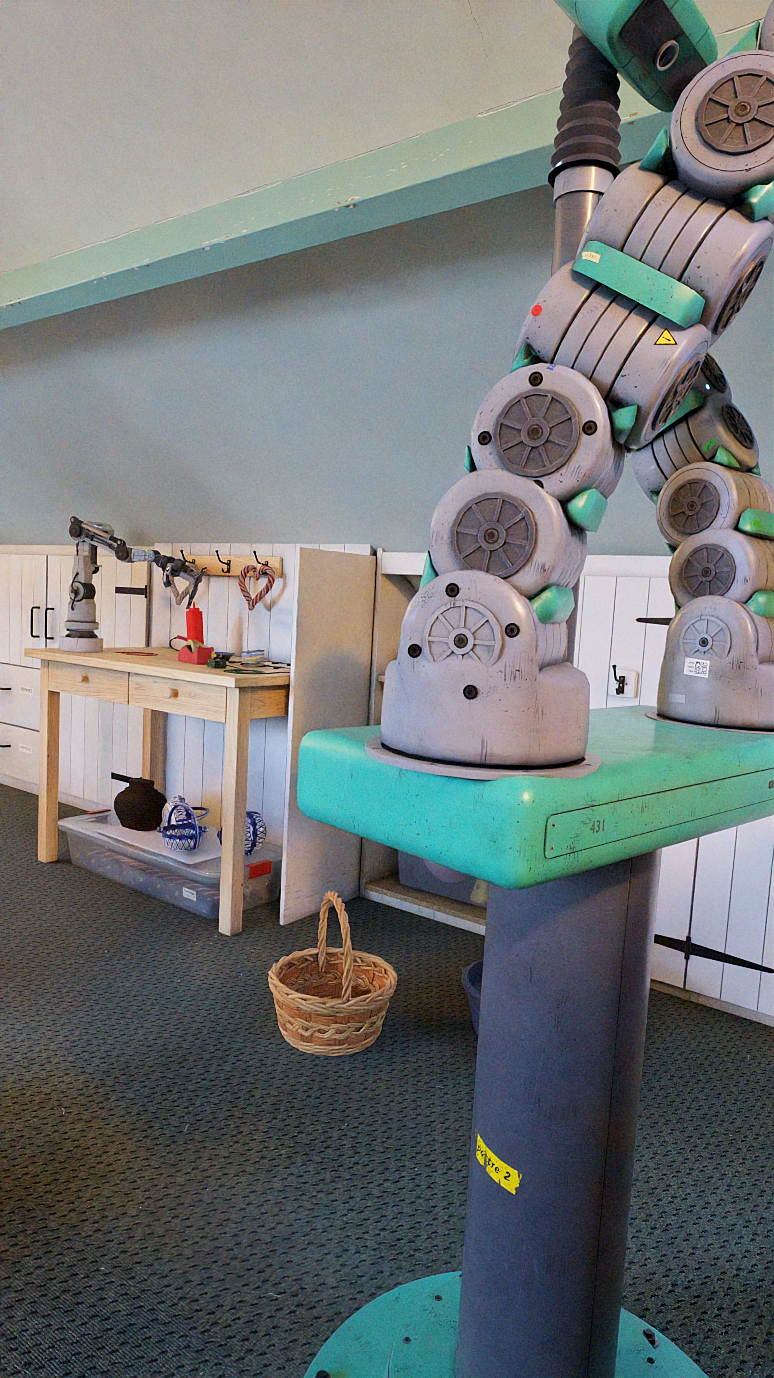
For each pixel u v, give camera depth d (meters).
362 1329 1.110
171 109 1.586
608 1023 0.819
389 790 0.666
